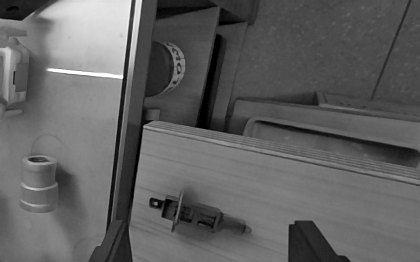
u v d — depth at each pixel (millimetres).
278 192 150
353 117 383
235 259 171
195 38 521
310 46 754
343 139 392
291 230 117
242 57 846
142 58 254
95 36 264
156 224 196
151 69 479
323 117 400
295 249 113
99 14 257
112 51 258
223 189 165
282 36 782
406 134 358
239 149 156
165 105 582
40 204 298
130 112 261
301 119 415
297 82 786
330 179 136
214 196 169
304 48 761
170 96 572
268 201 154
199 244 182
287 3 759
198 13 509
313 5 732
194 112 553
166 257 198
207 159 167
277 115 430
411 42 653
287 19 767
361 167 130
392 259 130
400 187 123
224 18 676
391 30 666
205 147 166
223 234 171
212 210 162
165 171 183
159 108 590
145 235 203
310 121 410
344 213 136
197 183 173
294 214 148
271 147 152
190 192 177
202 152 167
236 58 756
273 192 151
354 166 131
